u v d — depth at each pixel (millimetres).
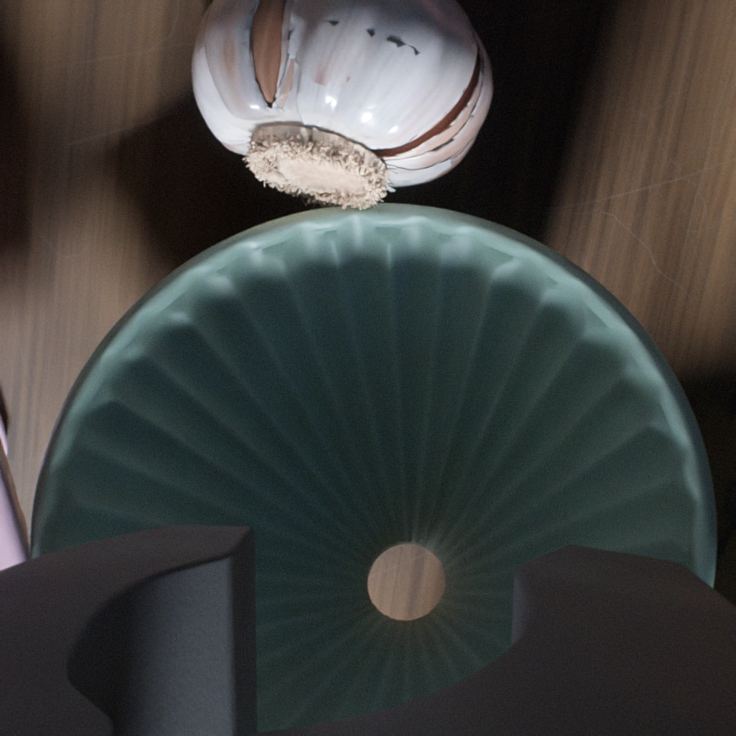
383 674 269
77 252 260
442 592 319
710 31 285
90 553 152
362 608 293
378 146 225
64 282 261
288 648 264
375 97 214
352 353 262
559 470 254
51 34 243
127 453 245
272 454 271
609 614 130
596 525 244
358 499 289
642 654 118
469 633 274
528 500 264
